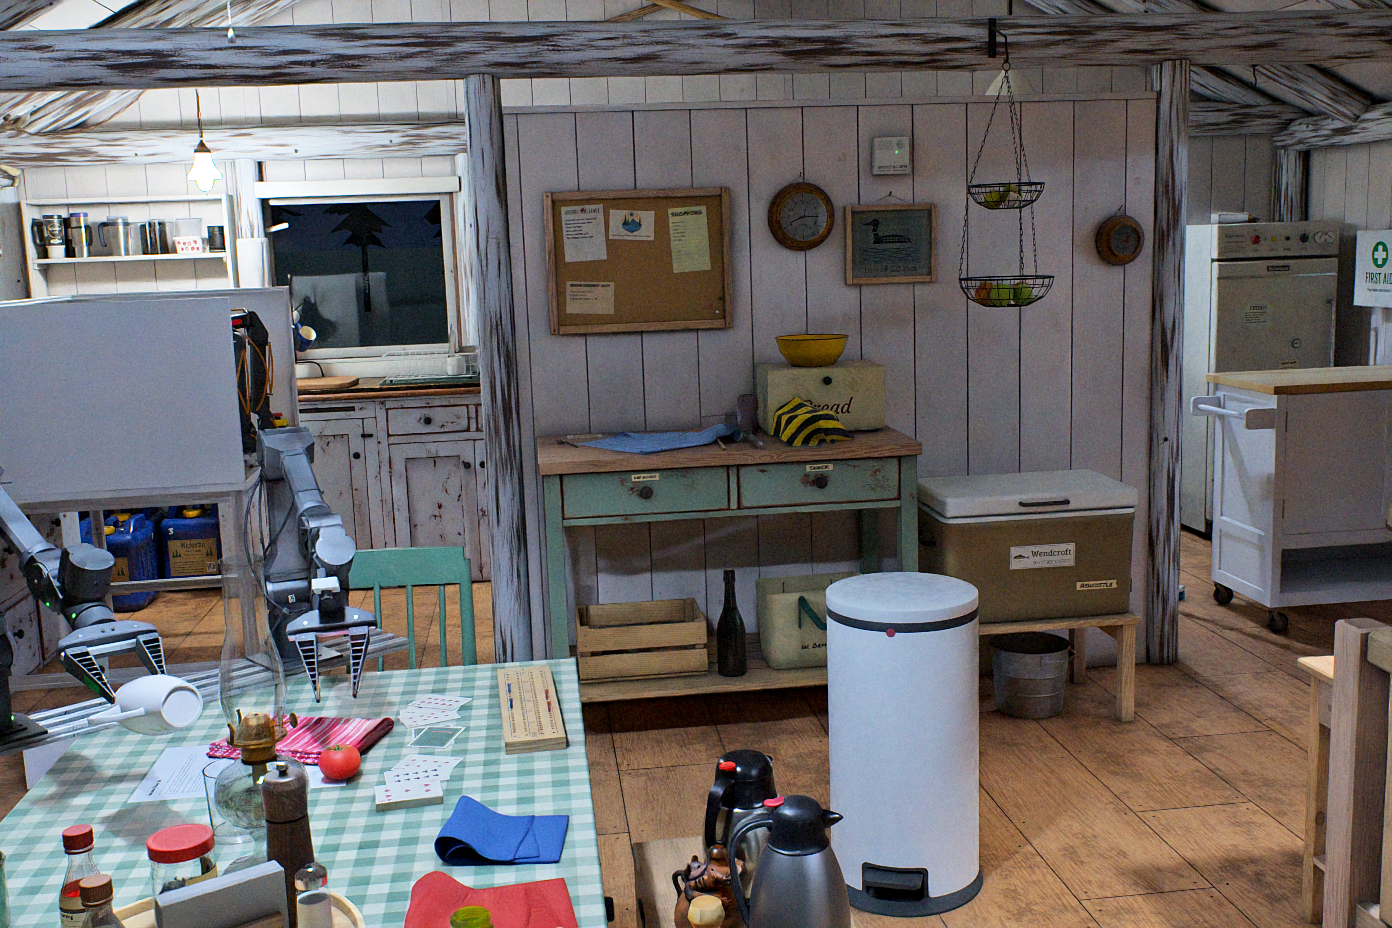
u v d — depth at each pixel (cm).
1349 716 234.3
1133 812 349.5
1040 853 328.3
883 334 439.7
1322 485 491.1
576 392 430.4
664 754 400.7
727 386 436.1
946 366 444.0
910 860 302.8
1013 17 428.5
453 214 640.7
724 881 197.6
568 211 420.2
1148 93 437.7
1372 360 633.9
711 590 445.9
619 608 426.6
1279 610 526.6
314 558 200.9
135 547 582.8
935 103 430.0
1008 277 441.9
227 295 537.3
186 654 519.4
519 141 416.4
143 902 150.3
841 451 387.2
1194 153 680.2
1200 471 645.7
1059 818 347.5
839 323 437.4
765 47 415.7
